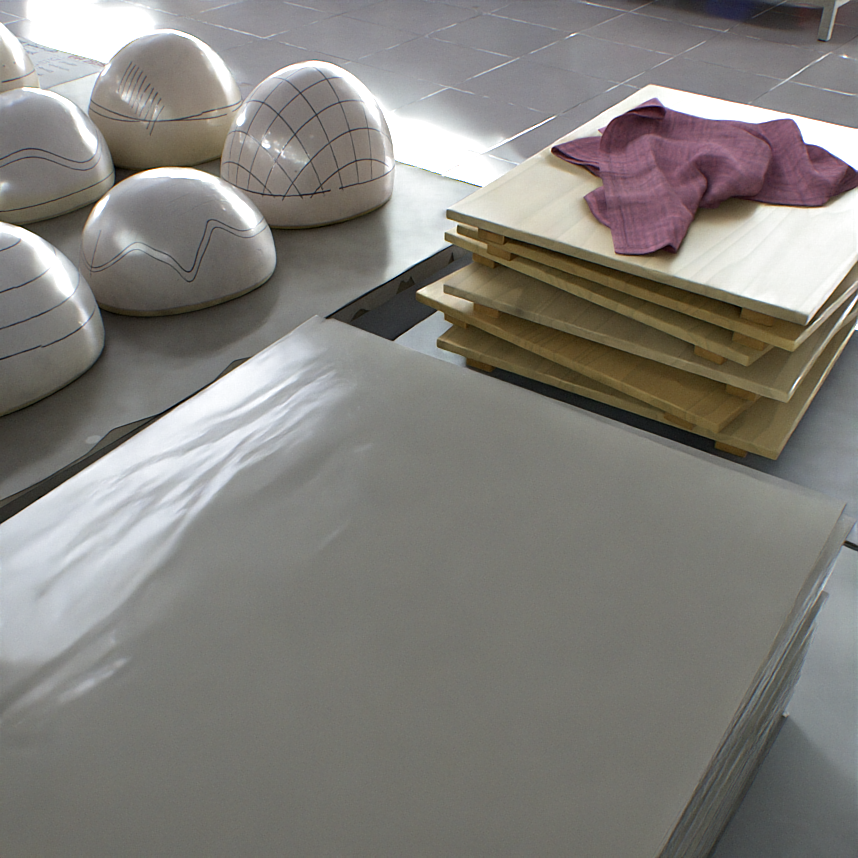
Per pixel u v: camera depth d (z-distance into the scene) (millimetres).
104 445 834
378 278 1061
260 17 4447
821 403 952
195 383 905
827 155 1028
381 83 3832
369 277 1063
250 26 4342
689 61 4133
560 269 906
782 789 604
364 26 4385
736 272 842
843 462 884
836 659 683
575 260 902
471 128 3503
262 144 1107
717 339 852
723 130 1021
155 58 1226
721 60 4154
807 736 634
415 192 1228
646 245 868
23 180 1115
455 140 3415
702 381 889
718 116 1121
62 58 1573
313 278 1058
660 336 899
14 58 1332
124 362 927
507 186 962
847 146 1063
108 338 958
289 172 1109
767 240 889
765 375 855
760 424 883
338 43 4194
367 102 1149
